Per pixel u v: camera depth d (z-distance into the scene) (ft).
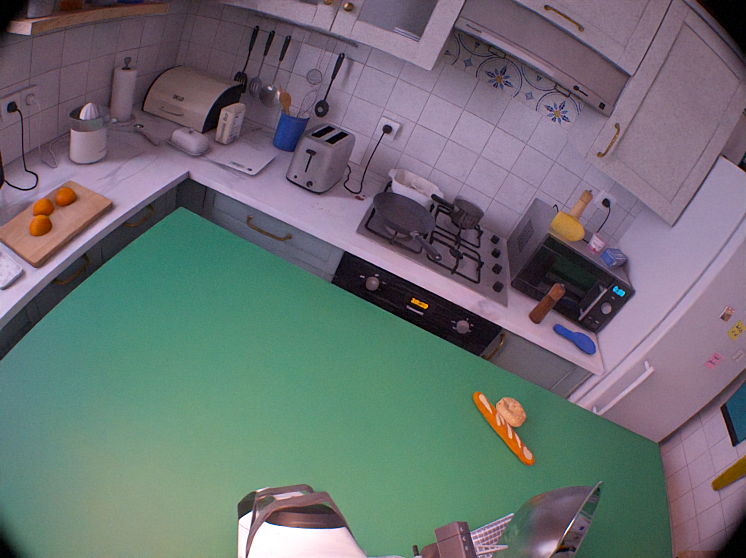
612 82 3.260
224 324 2.836
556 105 4.434
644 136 3.410
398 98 4.982
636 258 4.527
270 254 3.597
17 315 2.254
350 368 2.995
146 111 4.756
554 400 3.567
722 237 2.906
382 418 2.760
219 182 4.082
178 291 2.874
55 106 3.294
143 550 1.485
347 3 3.367
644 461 3.341
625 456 3.306
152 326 2.553
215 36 4.891
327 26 3.651
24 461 1.448
